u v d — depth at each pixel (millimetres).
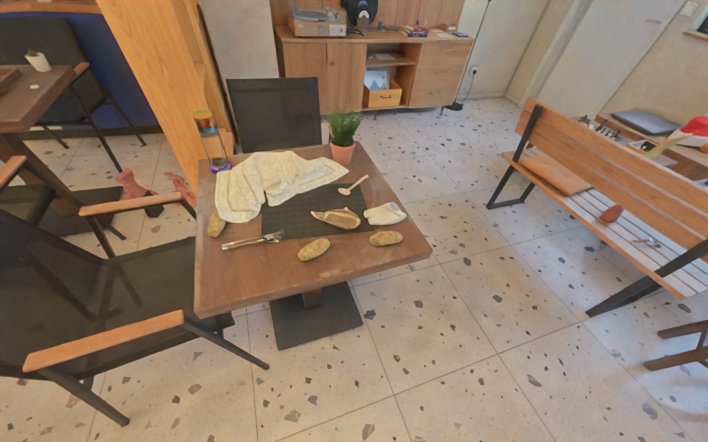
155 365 1220
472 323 1479
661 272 1220
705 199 1040
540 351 1402
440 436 1125
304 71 2373
